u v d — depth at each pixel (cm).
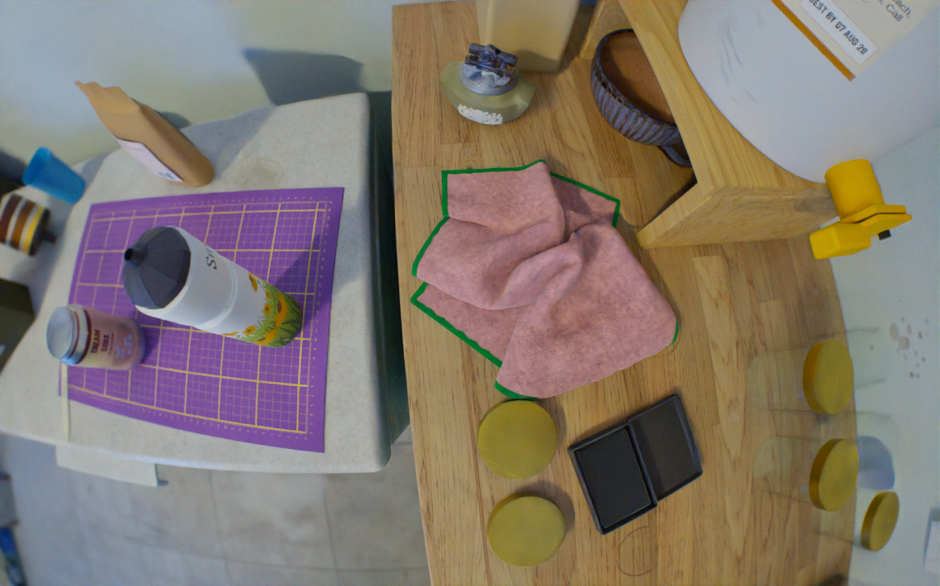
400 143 38.1
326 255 40.7
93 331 27.7
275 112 45.8
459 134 38.6
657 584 27.5
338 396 37.2
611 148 39.0
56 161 34.7
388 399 43.5
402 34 42.5
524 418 30.4
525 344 31.0
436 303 33.8
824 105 16.1
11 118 36.9
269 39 46.4
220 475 107.2
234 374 36.8
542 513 28.3
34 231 34.7
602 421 31.8
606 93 33.0
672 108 25.4
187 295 20.1
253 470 34.9
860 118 14.8
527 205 34.7
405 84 40.2
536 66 40.4
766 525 28.8
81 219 41.0
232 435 35.1
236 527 102.6
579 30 44.0
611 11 34.7
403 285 34.3
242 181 43.0
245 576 97.6
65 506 94.1
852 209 18.8
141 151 32.5
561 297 31.8
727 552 28.2
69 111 43.6
